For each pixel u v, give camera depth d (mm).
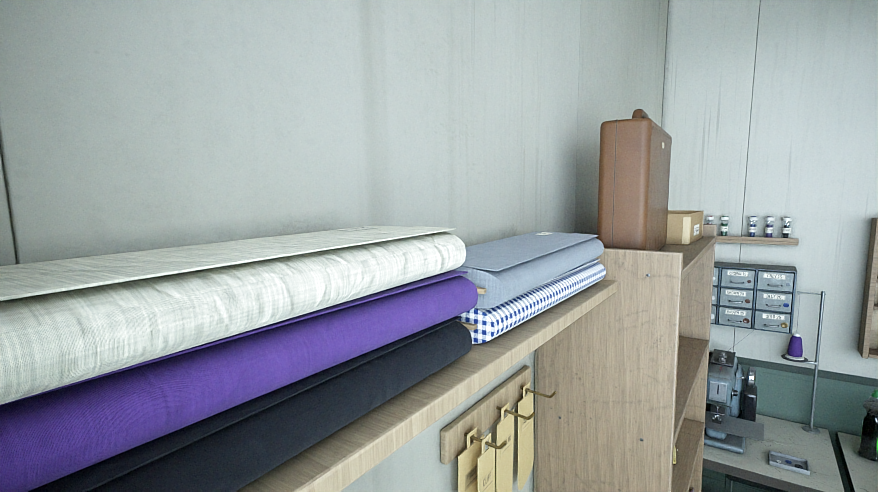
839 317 2035
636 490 1039
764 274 2036
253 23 477
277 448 303
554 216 1206
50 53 347
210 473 267
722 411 2004
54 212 354
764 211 2136
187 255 308
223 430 291
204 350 287
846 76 1934
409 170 700
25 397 214
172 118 418
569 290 769
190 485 257
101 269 257
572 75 1248
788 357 2081
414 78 697
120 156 387
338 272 342
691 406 1695
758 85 2095
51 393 229
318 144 555
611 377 1040
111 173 382
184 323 247
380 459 370
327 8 554
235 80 465
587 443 1090
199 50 434
